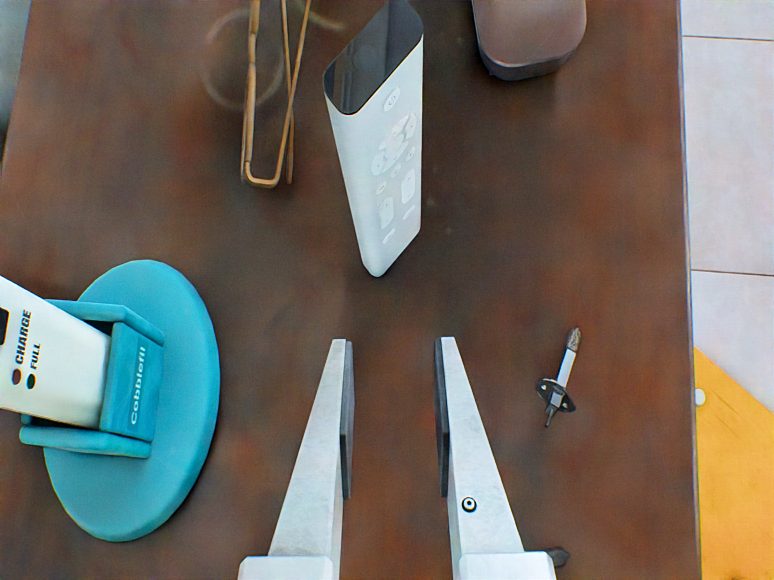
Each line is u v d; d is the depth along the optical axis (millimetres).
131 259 413
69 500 370
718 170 1037
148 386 360
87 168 426
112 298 388
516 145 417
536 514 373
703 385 960
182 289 392
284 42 407
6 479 389
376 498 378
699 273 1006
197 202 418
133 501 366
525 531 371
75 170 426
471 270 402
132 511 366
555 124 419
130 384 337
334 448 170
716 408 953
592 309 394
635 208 406
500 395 387
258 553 375
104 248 415
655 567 365
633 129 416
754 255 1008
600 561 366
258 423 389
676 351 388
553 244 403
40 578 377
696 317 993
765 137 1044
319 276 405
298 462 167
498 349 392
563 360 375
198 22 444
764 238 1012
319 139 423
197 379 379
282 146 392
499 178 413
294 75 404
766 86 1061
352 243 409
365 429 386
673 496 372
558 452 379
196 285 408
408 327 397
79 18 448
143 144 428
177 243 413
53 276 413
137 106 433
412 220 378
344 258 407
